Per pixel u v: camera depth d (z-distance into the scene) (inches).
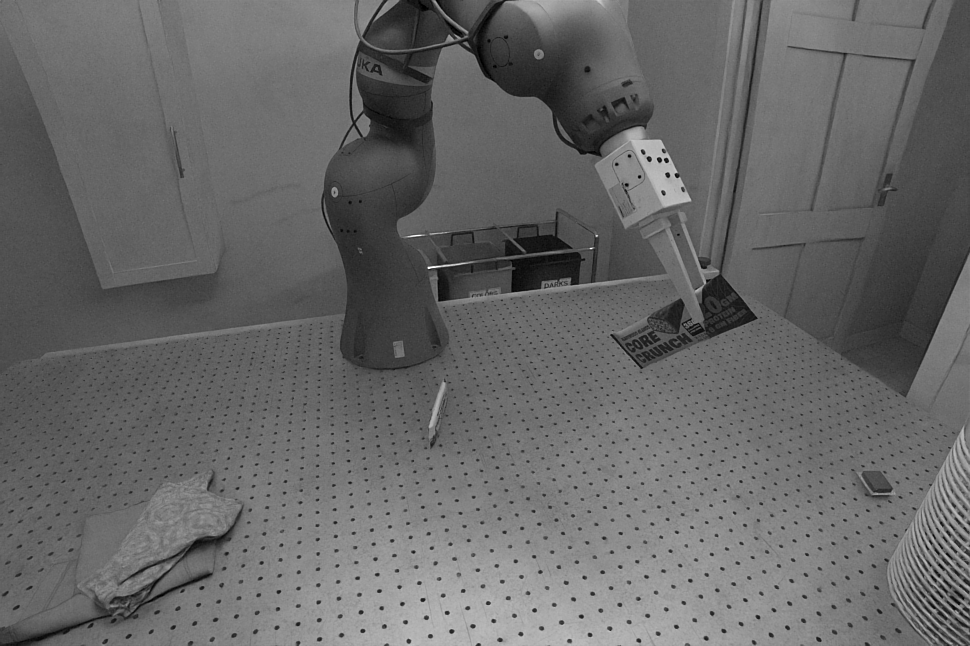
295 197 78.96
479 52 21.23
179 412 35.19
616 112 19.66
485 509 28.15
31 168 63.93
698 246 76.18
